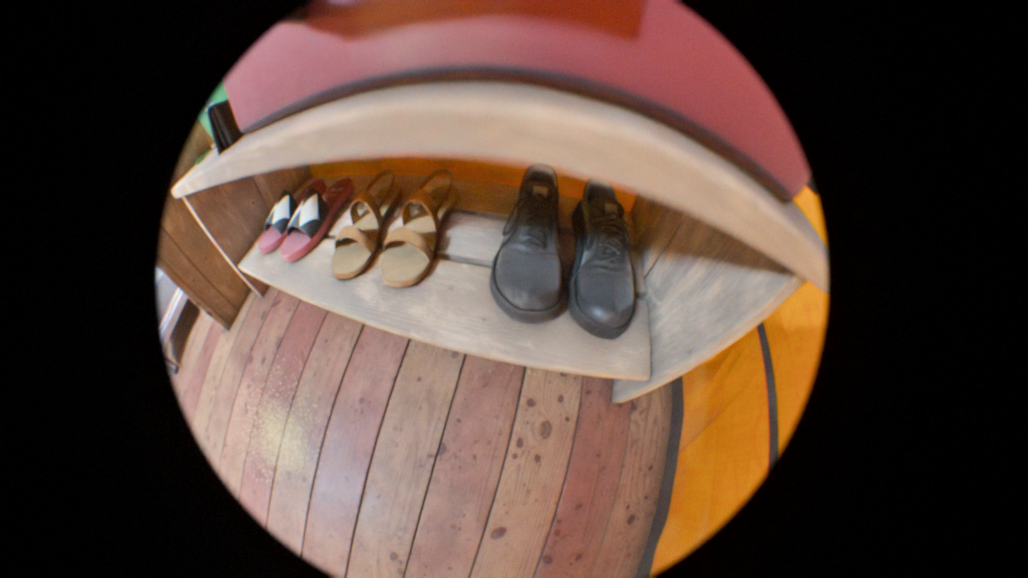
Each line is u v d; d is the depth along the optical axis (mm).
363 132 91
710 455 217
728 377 261
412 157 690
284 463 289
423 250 393
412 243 385
